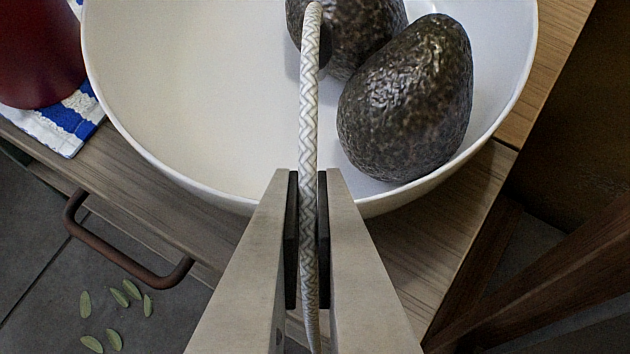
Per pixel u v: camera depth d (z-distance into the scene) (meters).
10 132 0.374
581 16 0.410
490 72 0.331
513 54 0.307
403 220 0.349
